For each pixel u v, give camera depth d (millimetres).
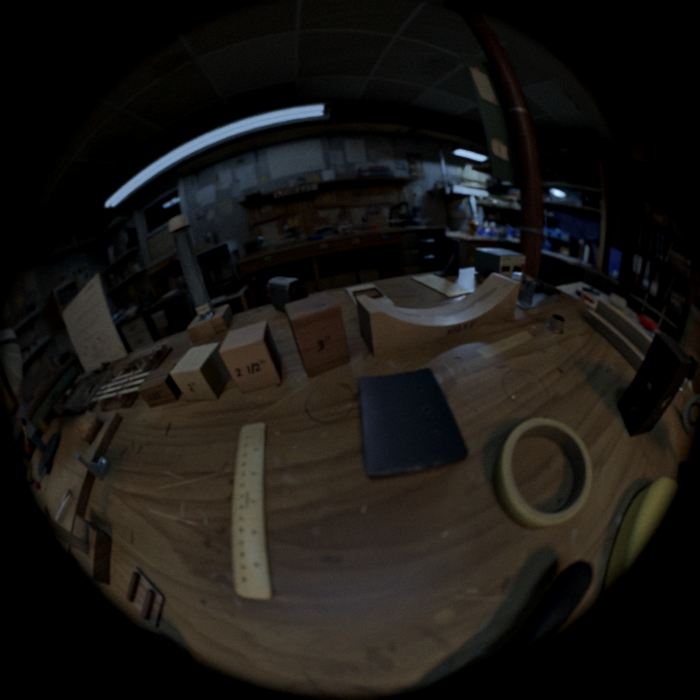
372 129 1357
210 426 180
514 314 294
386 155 1625
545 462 96
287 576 66
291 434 170
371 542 87
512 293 267
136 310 1250
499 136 322
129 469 110
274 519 103
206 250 1346
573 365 165
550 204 1330
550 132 739
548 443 108
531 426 113
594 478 57
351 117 1320
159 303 1280
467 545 71
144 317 1263
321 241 1439
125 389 207
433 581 56
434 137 1481
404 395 172
